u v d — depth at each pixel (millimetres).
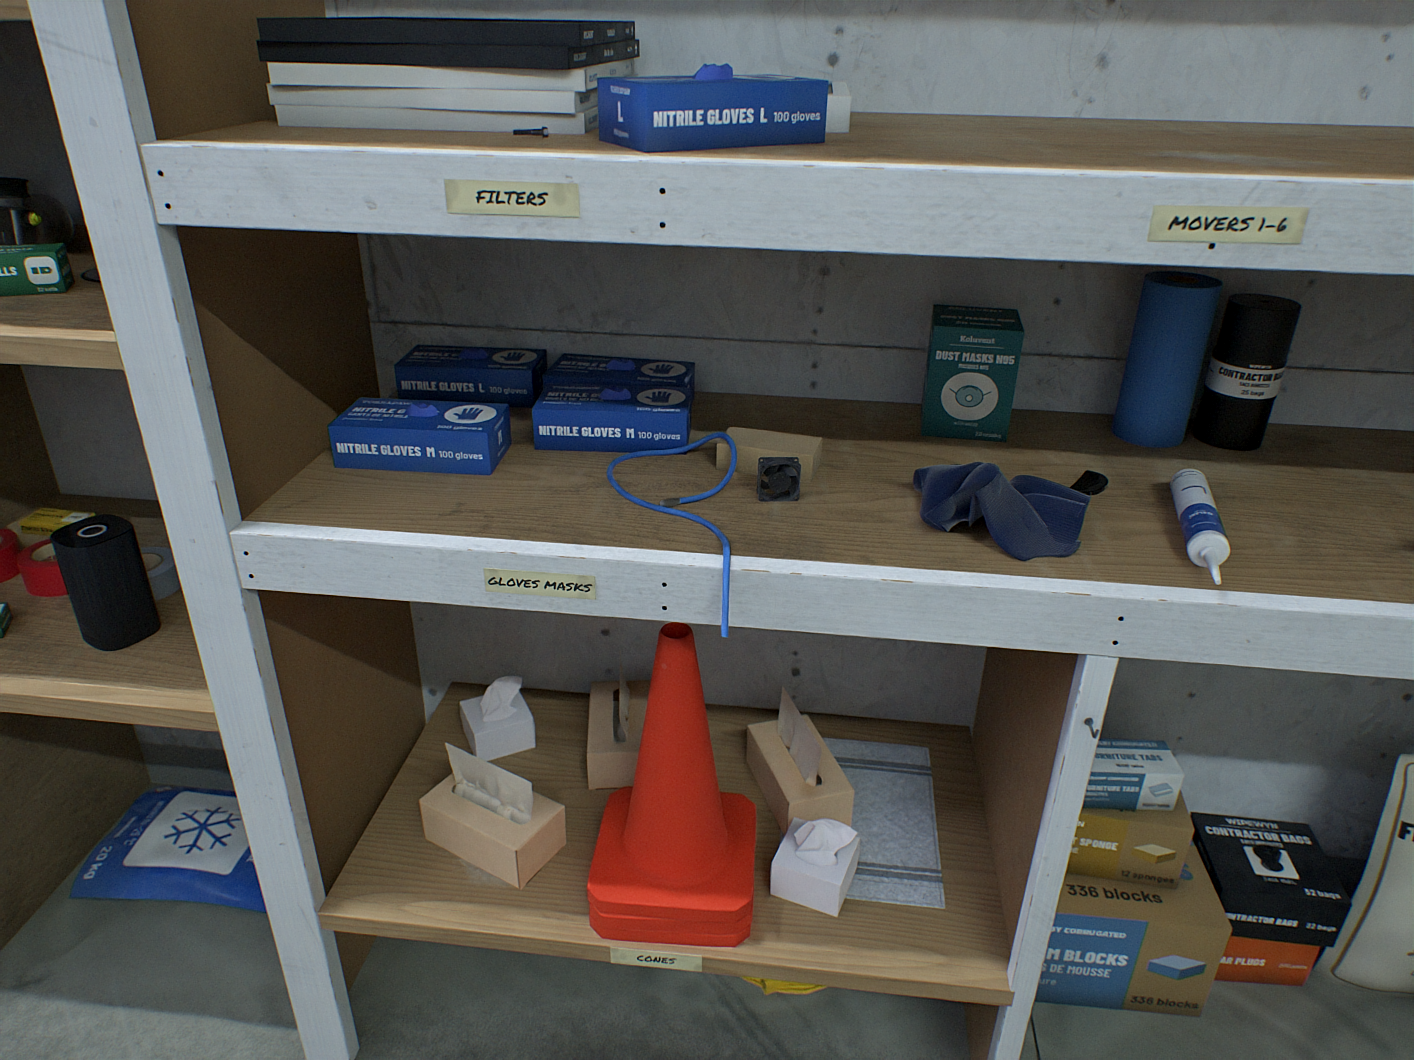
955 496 1336
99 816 2337
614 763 1920
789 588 1277
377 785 2064
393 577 1343
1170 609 1226
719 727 2121
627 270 1781
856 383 1824
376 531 1349
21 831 2102
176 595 1783
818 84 1181
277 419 1582
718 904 1587
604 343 1847
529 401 1767
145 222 1154
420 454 1509
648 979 2031
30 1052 1870
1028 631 1264
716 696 2185
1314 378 1724
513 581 1321
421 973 2035
